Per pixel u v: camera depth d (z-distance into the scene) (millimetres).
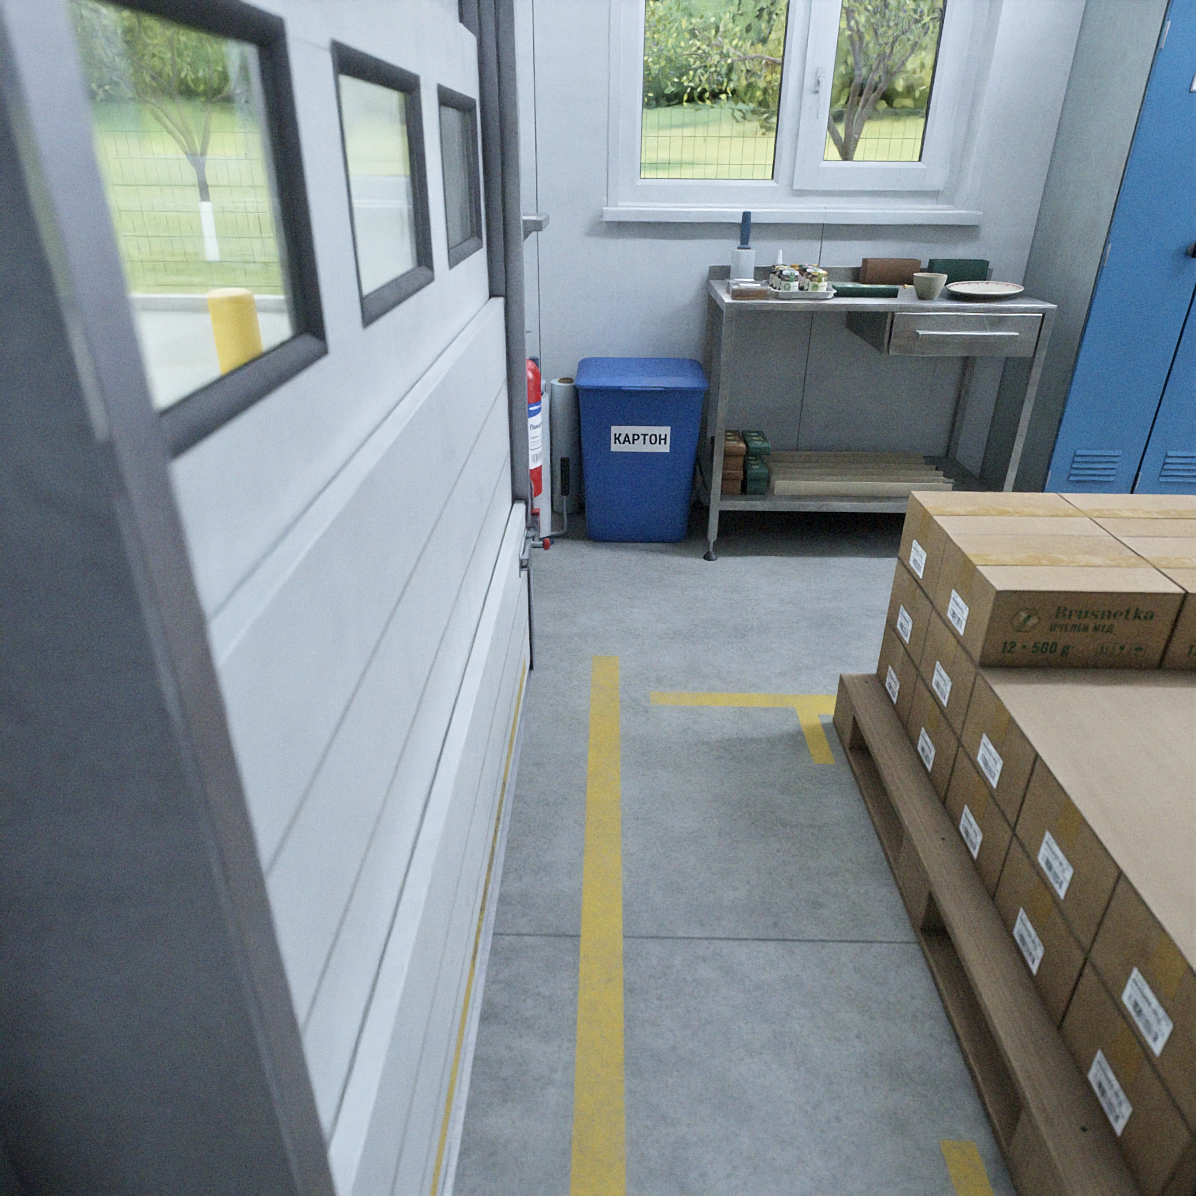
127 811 414
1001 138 2857
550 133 2873
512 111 1759
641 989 1446
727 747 2042
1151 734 1329
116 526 345
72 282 307
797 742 2062
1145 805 1183
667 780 1932
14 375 318
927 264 3041
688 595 2750
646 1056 1338
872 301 2630
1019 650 1486
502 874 1675
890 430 3319
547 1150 1210
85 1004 480
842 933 1554
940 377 3222
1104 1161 1064
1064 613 1450
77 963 465
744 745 2050
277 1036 513
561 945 1525
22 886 439
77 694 383
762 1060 1334
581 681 2294
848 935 1550
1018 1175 1159
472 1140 1222
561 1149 1212
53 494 339
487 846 1524
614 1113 1258
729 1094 1285
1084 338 2663
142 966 465
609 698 2222
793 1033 1376
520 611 2049
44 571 355
